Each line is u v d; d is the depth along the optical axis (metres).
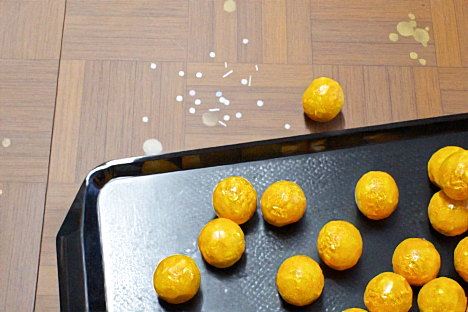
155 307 0.715
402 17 0.853
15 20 0.836
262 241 0.743
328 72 0.823
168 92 0.807
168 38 0.833
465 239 0.721
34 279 0.726
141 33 0.835
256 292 0.723
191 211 0.752
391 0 0.861
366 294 0.700
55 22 0.837
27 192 0.759
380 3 0.859
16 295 0.719
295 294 0.694
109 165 0.754
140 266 0.729
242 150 0.767
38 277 0.727
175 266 0.689
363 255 0.740
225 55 0.827
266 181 0.767
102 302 0.710
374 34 0.843
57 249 0.706
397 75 0.824
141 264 0.730
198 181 0.765
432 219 0.734
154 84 0.811
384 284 0.690
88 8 0.845
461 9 0.859
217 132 0.791
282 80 0.817
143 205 0.753
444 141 0.790
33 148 0.778
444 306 0.686
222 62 0.824
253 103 0.805
